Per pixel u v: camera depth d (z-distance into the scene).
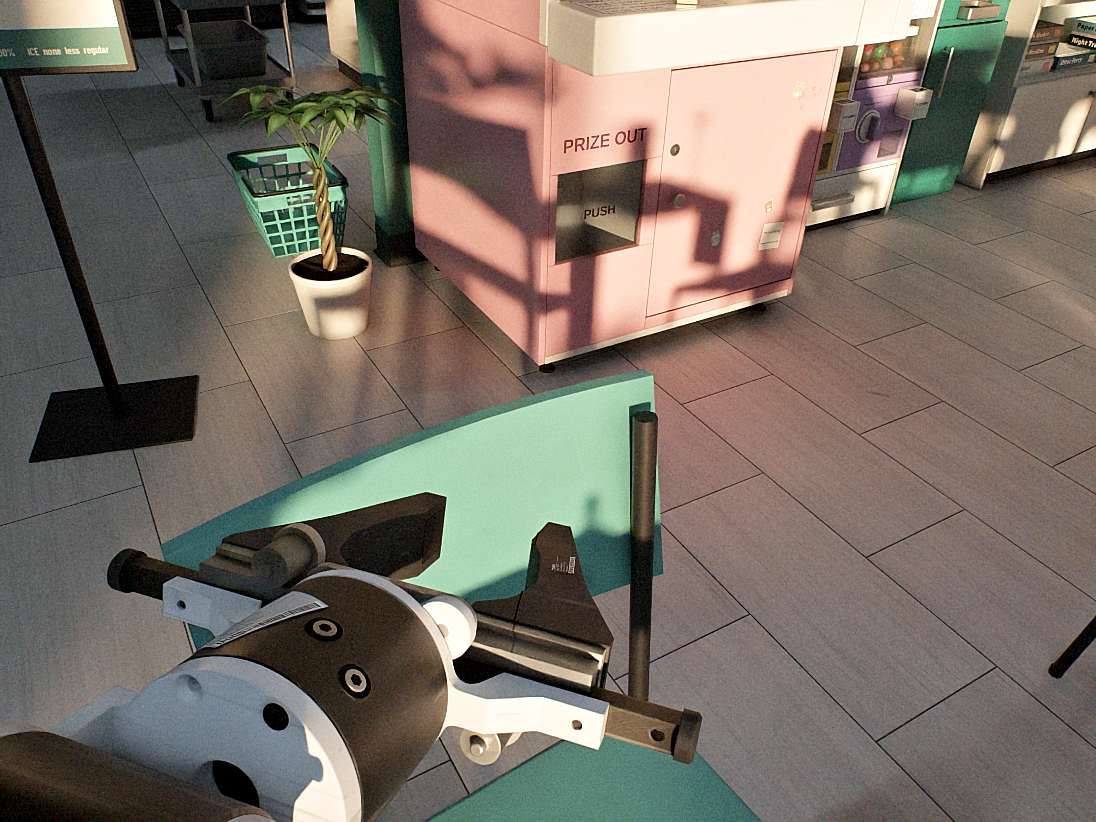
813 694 1.441
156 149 3.571
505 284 2.194
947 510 1.837
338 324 2.308
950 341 2.436
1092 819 1.273
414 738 0.197
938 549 1.737
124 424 1.995
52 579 1.604
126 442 1.939
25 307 2.446
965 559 1.716
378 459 0.624
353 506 0.622
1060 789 1.312
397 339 2.359
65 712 1.373
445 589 0.696
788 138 2.186
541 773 0.816
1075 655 1.442
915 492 1.883
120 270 2.653
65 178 3.273
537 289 2.043
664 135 1.984
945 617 1.589
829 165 2.904
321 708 0.173
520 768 0.820
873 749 1.359
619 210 2.166
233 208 3.080
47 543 1.680
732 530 1.766
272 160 3.501
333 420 2.041
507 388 2.175
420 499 0.319
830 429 2.069
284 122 1.931
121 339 2.317
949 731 1.390
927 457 1.988
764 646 1.522
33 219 2.951
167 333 2.350
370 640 0.196
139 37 5.214
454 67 2.107
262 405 2.084
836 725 1.393
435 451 0.651
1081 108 3.492
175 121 3.886
